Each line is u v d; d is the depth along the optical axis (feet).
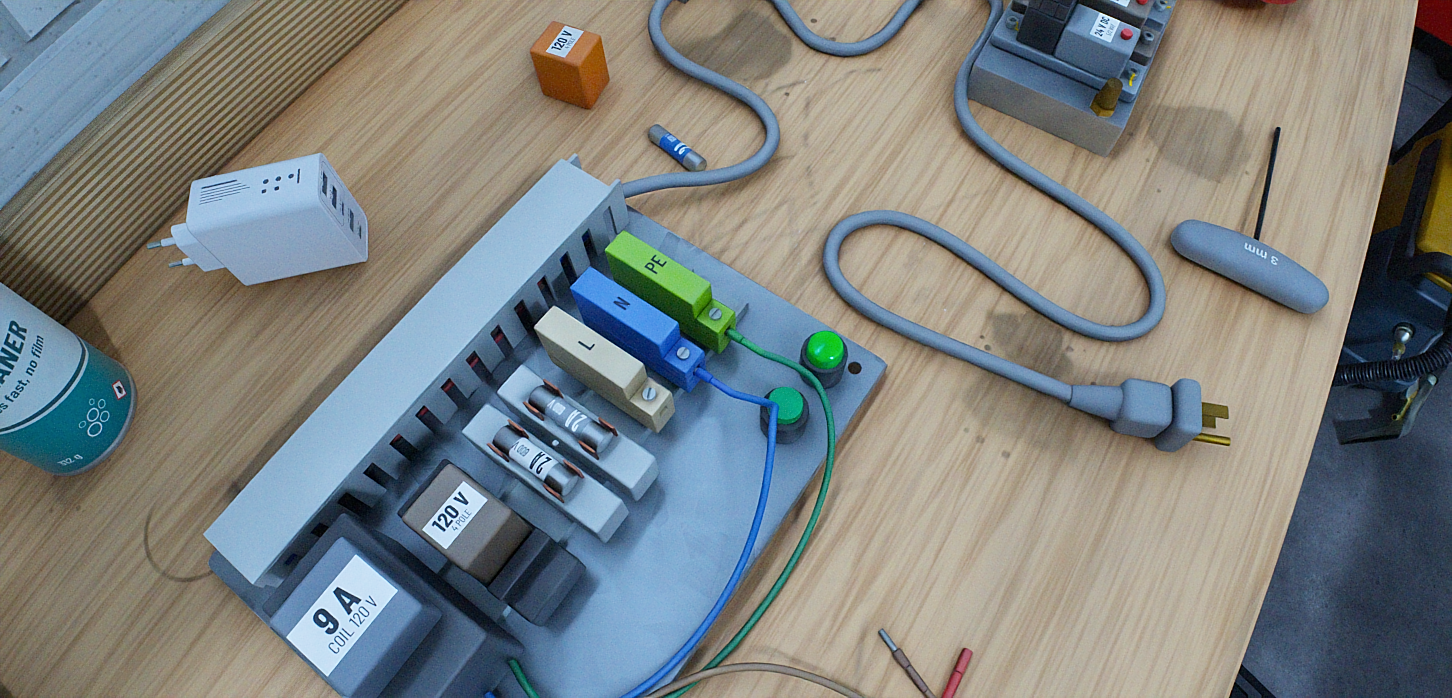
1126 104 1.431
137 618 1.083
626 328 1.118
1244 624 1.113
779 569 1.142
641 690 1.019
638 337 1.117
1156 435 1.203
